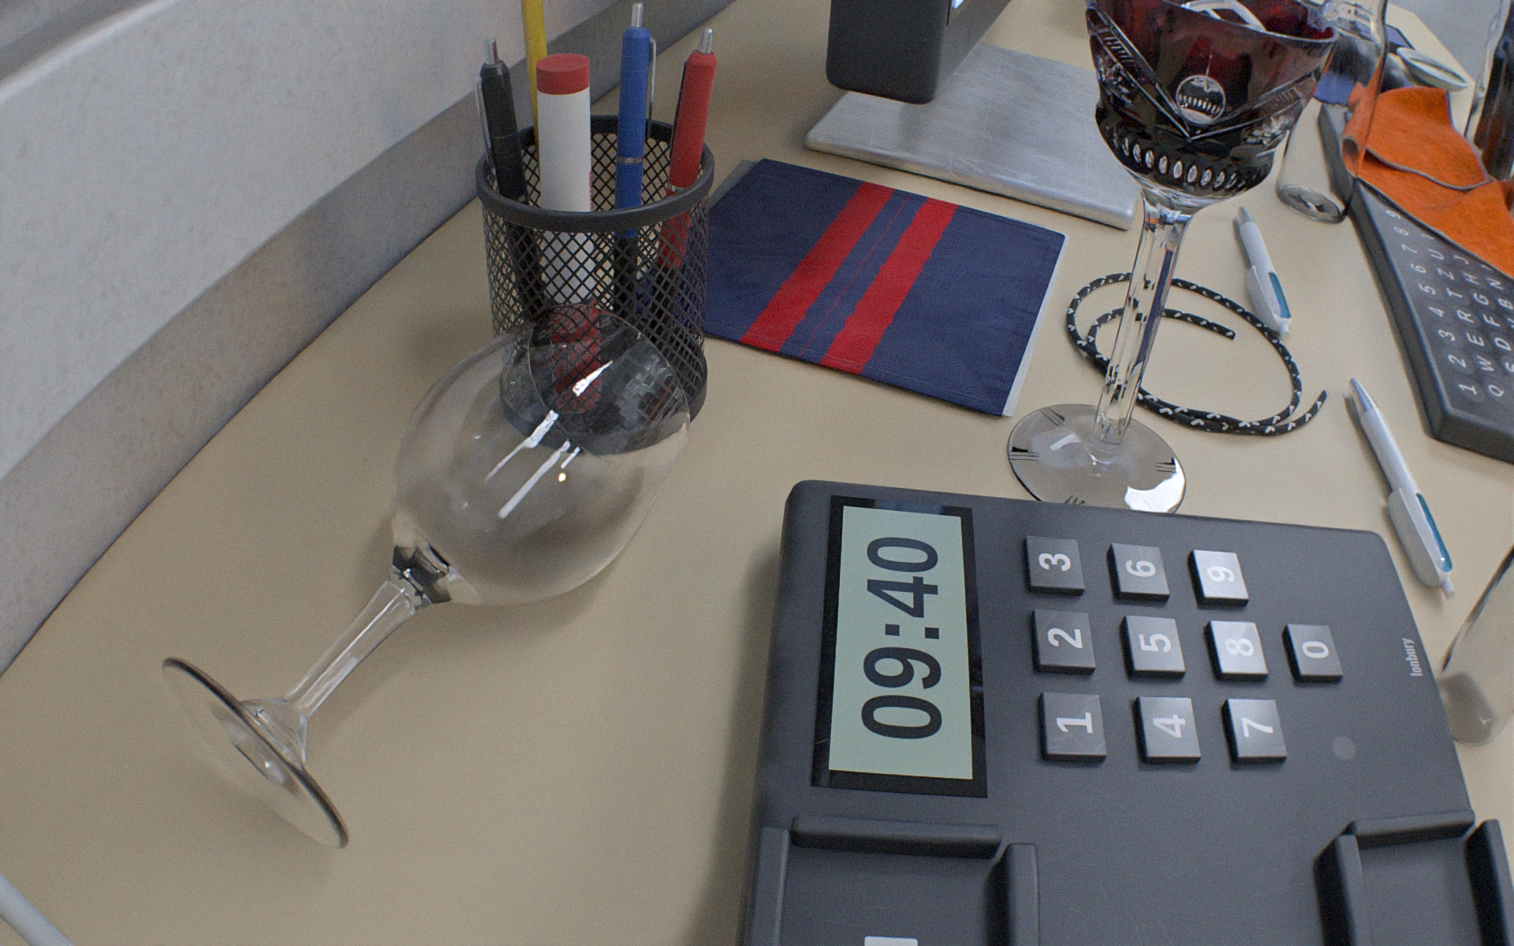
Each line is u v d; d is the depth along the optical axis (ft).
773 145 1.996
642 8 1.178
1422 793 0.825
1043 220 1.831
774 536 1.211
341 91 1.123
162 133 0.868
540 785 0.948
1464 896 0.728
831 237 1.708
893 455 1.326
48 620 1.029
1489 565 1.206
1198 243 1.822
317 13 1.032
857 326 1.517
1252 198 2.008
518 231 1.127
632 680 1.049
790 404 1.393
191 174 0.928
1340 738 0.883
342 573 1.130
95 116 0.773
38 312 0.774
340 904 0.828
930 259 1.673
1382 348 1.607
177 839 0.850
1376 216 1.894
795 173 1.881
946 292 1.600
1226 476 1.325
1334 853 0.757
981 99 2.158
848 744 0.882
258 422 1.318
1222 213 1.933
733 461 1.304
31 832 0.815
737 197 1.799
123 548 1.127
